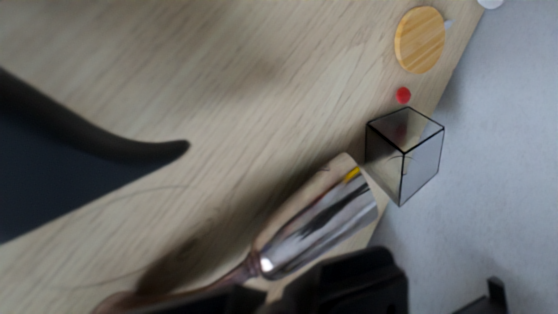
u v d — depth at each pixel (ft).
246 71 0.464
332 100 0.656
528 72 1.126
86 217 0.349
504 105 1.109
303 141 0.617
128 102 0.350
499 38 1.318
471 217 0.951
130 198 0.381
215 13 0.402
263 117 0.516
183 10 0.369
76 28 0.297
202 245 0.489
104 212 0.362
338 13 0.594
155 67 0.362
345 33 0.628
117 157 0.278
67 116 0.257
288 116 0.563
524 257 0.804
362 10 0.652
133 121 0.360
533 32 1.219
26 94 0.231
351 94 0.708
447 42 1.108
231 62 0.440
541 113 1.003
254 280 0.617
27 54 0.276
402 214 1.115
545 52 1.130
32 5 0.270
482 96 1.195
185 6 0.370
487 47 1.332
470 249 0.899
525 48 1.198
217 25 0.408
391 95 0.871
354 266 0.236
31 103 0.230
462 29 1.200
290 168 0.609
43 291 0.335
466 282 0.856
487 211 0.931
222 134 0.461
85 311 0.376
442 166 1.125
